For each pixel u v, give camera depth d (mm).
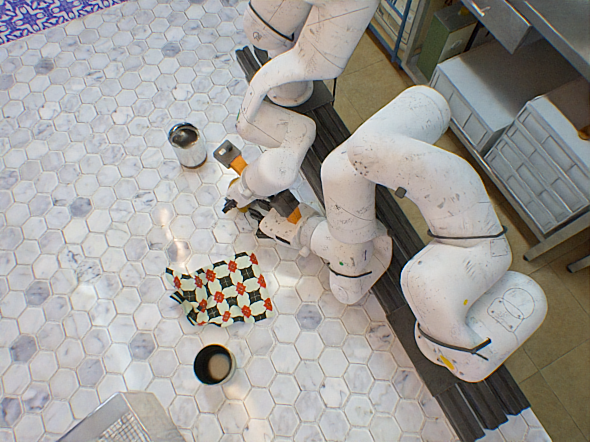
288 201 804
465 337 520
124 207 1011
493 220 525
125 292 930
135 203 1015
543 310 569
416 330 843
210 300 916
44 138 1088
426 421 829
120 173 1047
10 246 971
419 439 817
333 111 1072
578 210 1458
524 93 1756
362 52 2307
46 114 1117
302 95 1072
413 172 488
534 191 1621
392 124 516
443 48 1777
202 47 1209
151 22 1248
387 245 814
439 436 819
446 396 810
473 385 824
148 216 1002
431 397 847
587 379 1649
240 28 1238
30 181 1038
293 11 717
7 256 962
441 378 817
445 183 492
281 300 923
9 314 910
